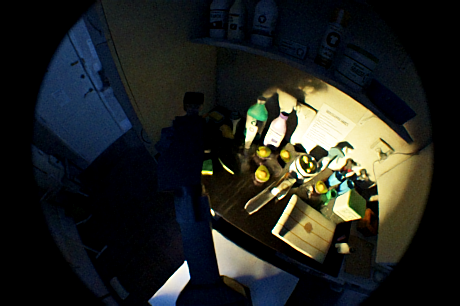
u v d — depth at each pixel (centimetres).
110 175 138.1
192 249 13.0
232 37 40.7
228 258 41.1
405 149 30.4
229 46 38.8
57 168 73.6
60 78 60.8
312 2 24.8
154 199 131.8
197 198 15.4
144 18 25.1
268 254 106.7
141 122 51.4
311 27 32.3
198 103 27.5
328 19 26.2
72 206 85.2
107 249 82.0
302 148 77.6
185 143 17.1
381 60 22.9
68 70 65.1
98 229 92.0
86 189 109.5
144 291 66.4
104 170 140.1
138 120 52.2
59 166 76.3
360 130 45.2
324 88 46.7
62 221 66.5
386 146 36.0
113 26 19.4
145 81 42.1
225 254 42.1
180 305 8.9
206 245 13.5
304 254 41.7
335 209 52.5
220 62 70.4
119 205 117.6
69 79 70.9
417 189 20.6
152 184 142.4
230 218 51.9
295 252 42.6
